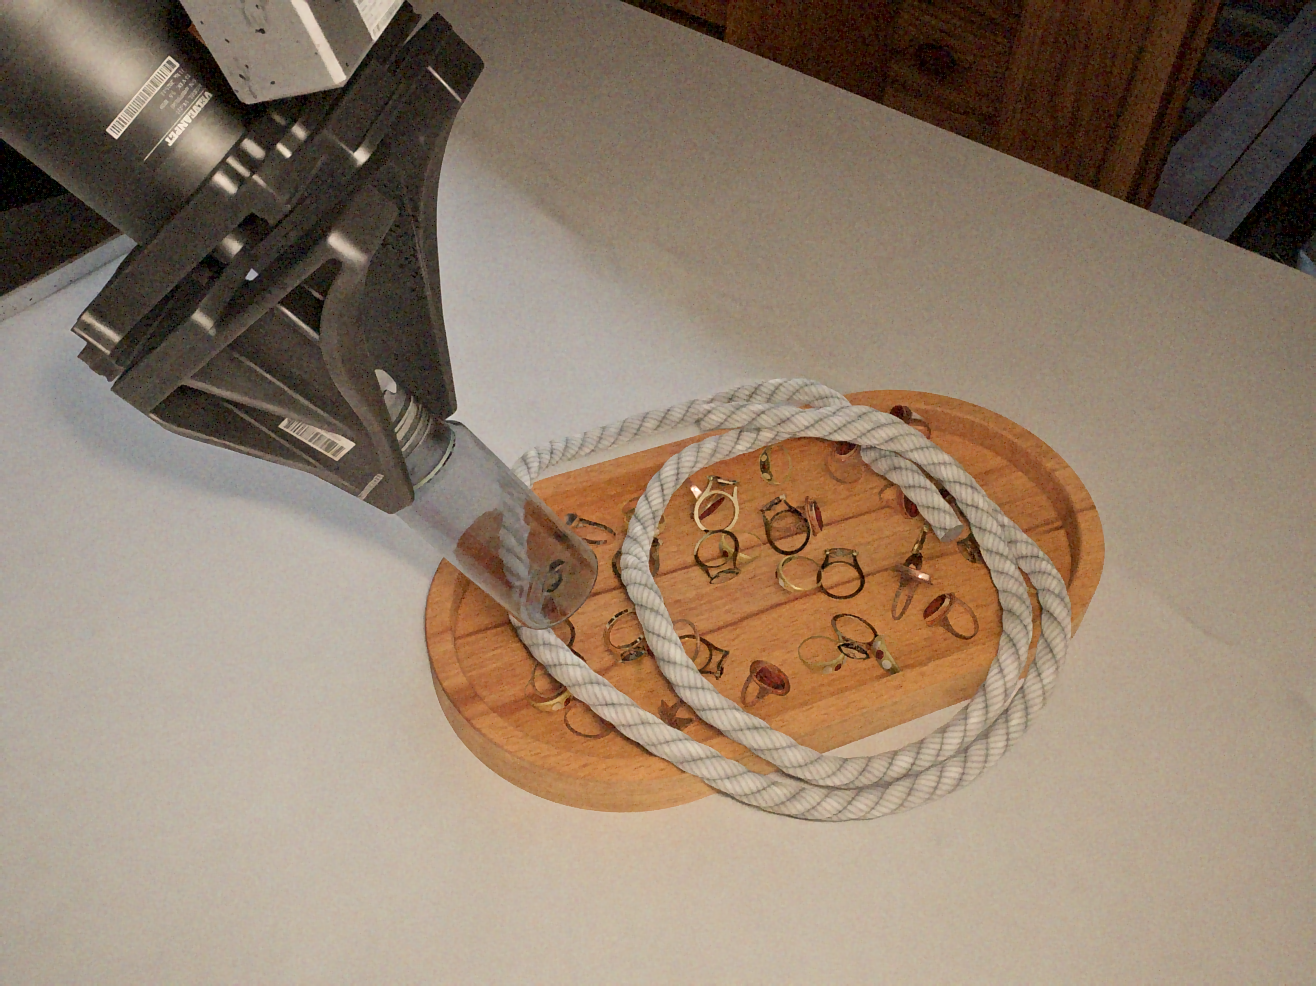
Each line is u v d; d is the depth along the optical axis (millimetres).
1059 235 748
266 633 536
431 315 370
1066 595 521
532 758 474
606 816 484
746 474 596
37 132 288
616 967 445
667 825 483
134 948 444
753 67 867
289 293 305
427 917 455
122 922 450
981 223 753
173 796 484
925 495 551
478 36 884
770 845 478
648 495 553
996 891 469
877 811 480
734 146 801
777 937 454
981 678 516
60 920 450
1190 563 580
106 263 701
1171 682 535
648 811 486
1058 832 486
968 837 483
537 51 873
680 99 836
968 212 760
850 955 451
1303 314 705
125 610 542
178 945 445
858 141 809
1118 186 1231
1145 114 1173
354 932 451
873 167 790
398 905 458
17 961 440
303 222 359
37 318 668
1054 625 510
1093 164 1214
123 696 513
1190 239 749
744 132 812
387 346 385
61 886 458
